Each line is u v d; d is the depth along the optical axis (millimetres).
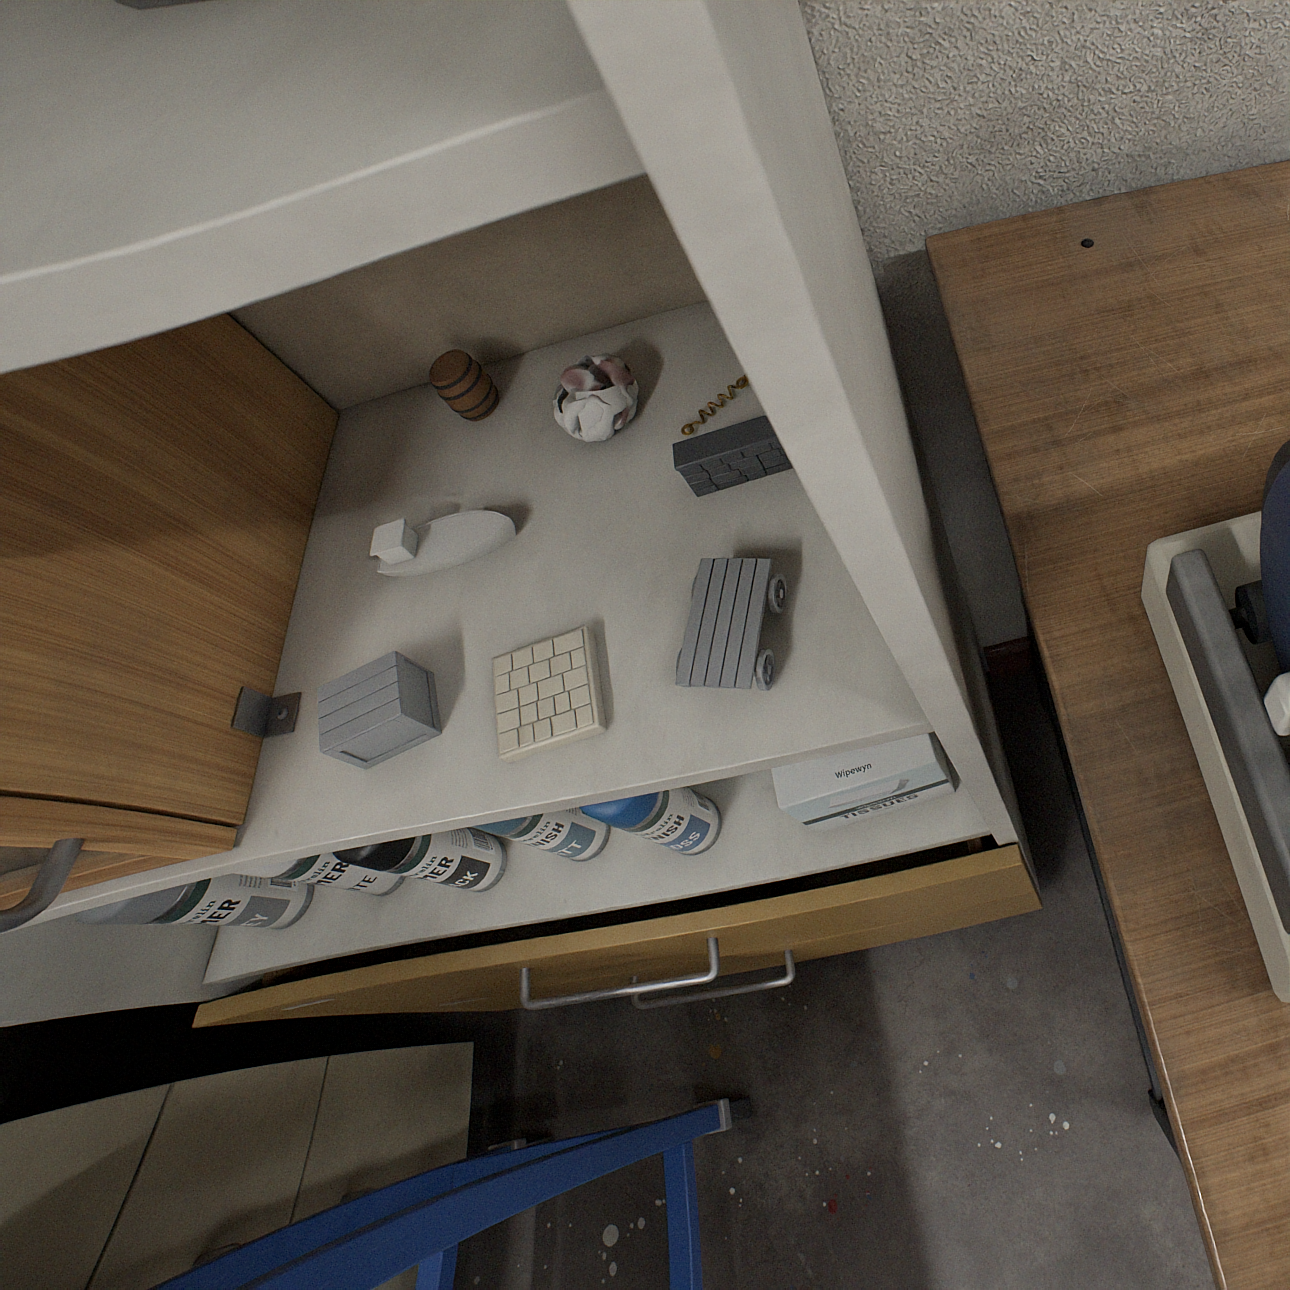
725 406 533
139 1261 631
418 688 430
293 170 131
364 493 533
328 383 559
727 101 124
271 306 495
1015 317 519
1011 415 479
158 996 625
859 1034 1056
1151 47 511
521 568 485
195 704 401
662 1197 962
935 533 562
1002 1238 906
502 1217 557
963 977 1086
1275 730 275
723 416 529
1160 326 502
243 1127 713
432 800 410
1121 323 507
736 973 1115
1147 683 387
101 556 371
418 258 499
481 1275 936
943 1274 892
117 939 608
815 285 178
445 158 129
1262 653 325
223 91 155
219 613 430
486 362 584
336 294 502
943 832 678
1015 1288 878
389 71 147
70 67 174
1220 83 542
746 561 442
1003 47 492
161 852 381
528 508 508
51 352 137
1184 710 356
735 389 540
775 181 150
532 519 503
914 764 604
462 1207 526
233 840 403
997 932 1115
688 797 646
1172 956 321
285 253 134
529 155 133
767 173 141
